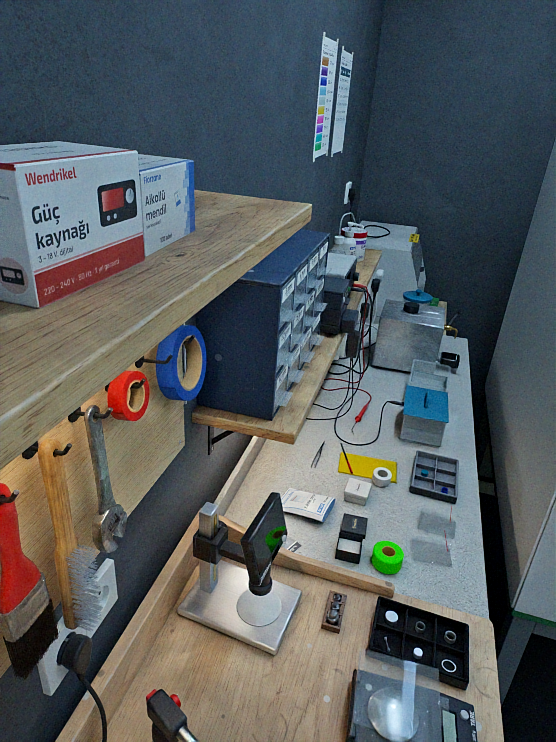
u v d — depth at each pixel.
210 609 0.927
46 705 0.681
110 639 0.823
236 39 0.867
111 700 0.764
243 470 1.274
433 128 2.418
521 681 1.589
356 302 1.555
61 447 0.528
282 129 1.196
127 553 0.823
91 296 0.358
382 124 2.468
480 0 2.180
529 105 2.283
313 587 1.004
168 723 0.646
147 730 0.769
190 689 0.823
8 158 0.312
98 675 0.748
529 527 1.160
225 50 0.834
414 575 1.071
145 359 0.706
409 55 2.325
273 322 0.871
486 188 2.463
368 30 2.017
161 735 0.662
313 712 0.804
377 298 2.256
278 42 1.066
